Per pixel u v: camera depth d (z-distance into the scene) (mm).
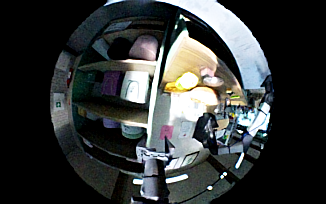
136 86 373
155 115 726
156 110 726
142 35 294
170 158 141
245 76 105
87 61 227
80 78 211
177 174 788
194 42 81
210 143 282
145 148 131
